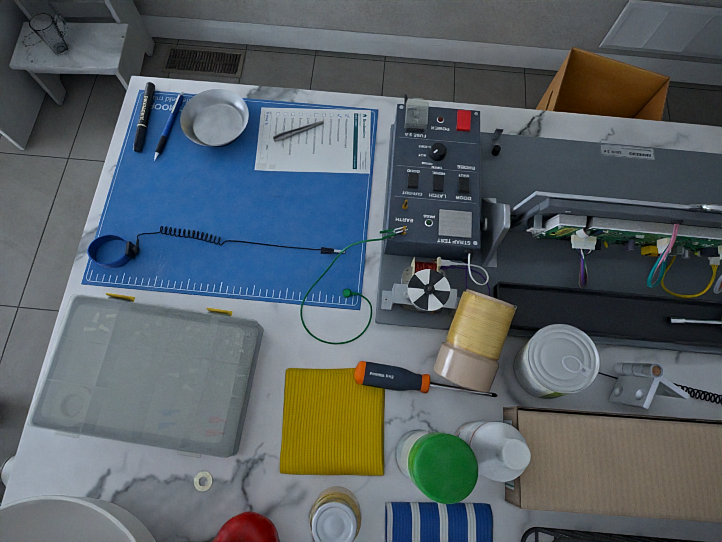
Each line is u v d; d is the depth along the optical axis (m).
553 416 0.579
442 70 1.966
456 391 0.645
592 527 0.592
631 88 1.637
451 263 0.652
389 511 0.580
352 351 0.660
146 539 0.506
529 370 0.554
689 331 0.654
